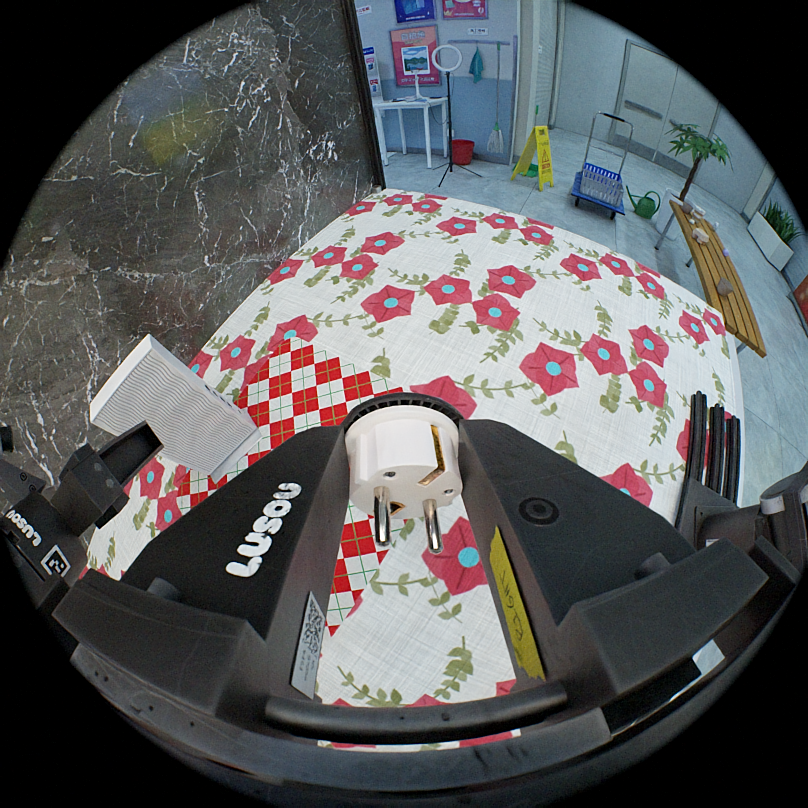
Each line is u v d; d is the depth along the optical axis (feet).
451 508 0.930
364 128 1.512
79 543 0.244
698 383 1.014
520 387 1.105
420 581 0.830
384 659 0.710
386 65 5.595
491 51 4.178
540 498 0.176
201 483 1.030
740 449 0.771
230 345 1.374
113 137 0.395
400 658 0.709
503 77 4.898
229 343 1.382
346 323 1.338
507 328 1.239
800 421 2.707
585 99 8.974
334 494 0.244
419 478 0.271
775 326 3.966
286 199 1.400
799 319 3.994
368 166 1.788
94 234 0.578
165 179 0.738
